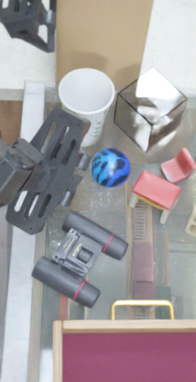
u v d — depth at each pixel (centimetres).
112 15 88.0
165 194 88.5
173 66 108.6
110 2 85.8
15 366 81.8
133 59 96.5
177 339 82.9
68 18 88.7
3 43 108.6
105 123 113.6
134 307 106.5
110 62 97.3
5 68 106.2
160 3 115.0
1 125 114.6
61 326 80.4
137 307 106.4
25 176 61.9
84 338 82.2
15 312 85.1
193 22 113.4
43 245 132.8
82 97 94.6
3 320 164.6
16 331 83.9
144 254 107.3
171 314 82.8
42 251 128.9
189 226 88.9
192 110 109.6
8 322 84.4
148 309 108.0
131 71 99.1
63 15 88.0
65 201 75.3
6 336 83.5
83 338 82.2
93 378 79.9
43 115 99.9
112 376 80.2
